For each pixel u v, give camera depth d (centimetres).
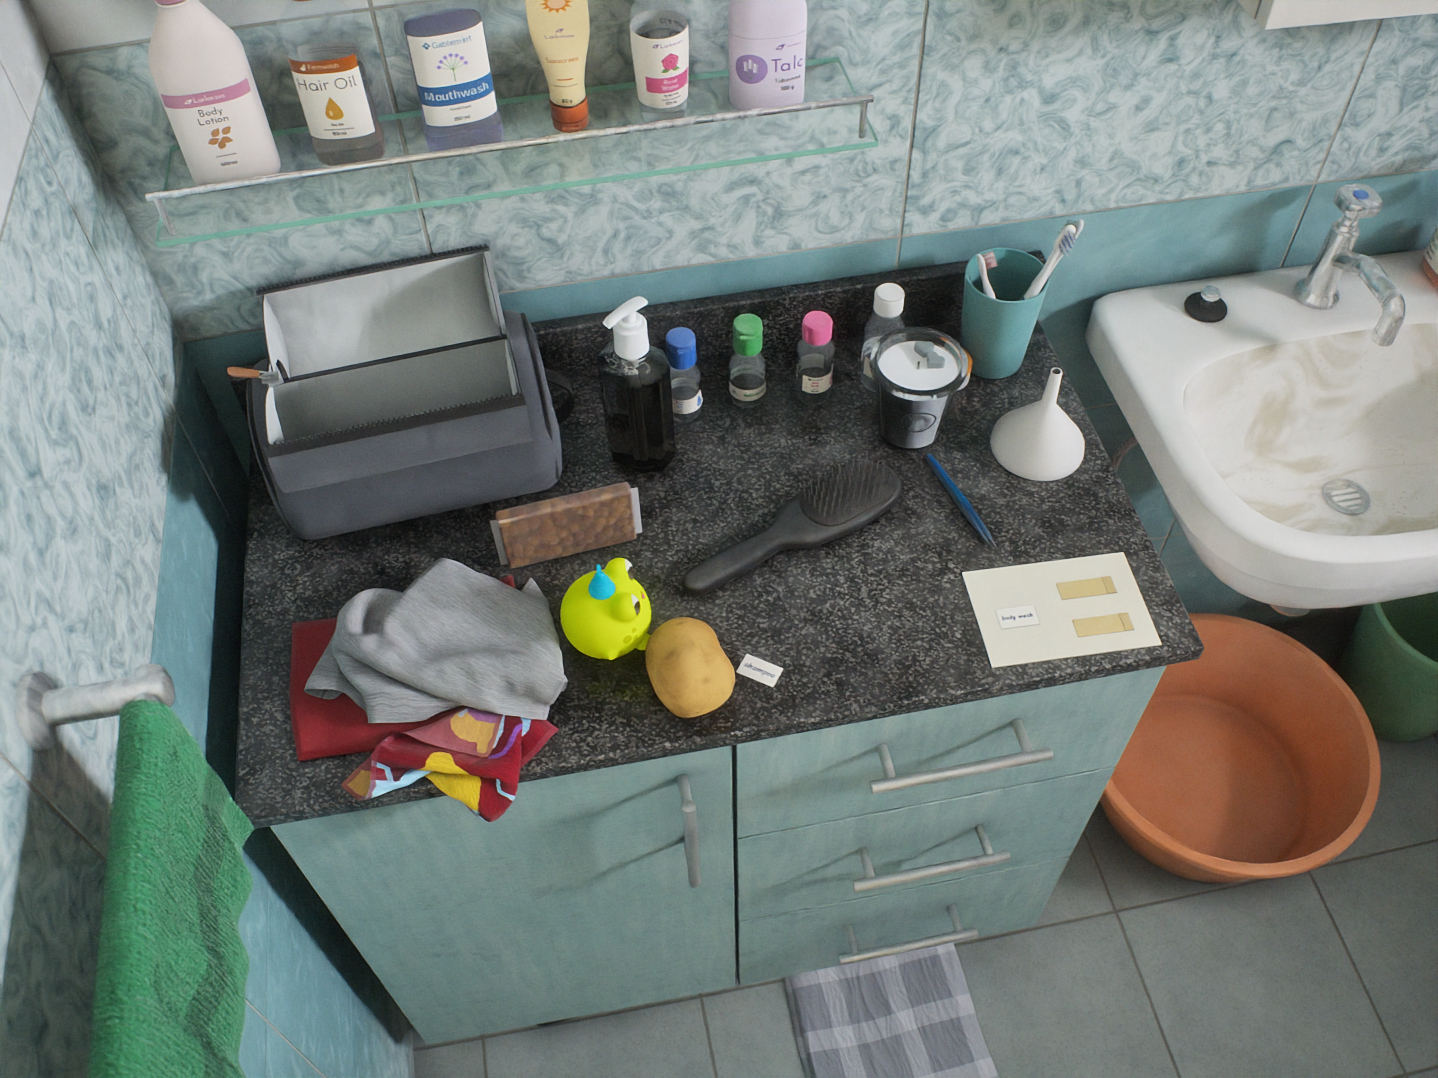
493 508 117.4
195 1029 69.2
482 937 131.0
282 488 103.2
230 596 118.6
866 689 104.6
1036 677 105.0
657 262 120.0
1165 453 121.0
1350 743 176.7
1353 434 138.6
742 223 118.2
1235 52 112.8
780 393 125.7
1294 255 135.3
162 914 66.6
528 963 139.2
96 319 94.4
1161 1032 165.6
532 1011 152.1
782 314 125.9
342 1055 130.3
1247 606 195.3
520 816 110.9
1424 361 134.8
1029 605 109.1
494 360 120.1
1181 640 106.8
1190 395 128.9
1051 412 115.7
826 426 122.8
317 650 107.7
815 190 116.7
